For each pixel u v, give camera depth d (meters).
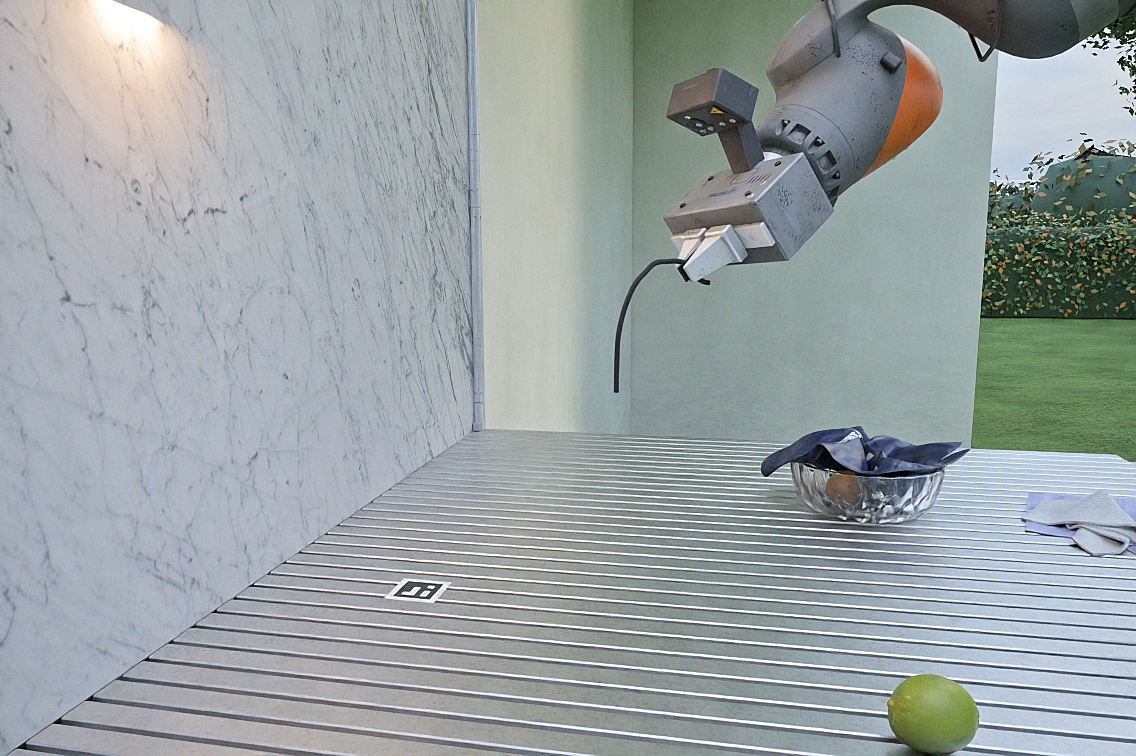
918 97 0.788
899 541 1.172
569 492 1.415
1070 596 0.988
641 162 4.729
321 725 0.732
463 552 1.139
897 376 4.619
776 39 4.487
